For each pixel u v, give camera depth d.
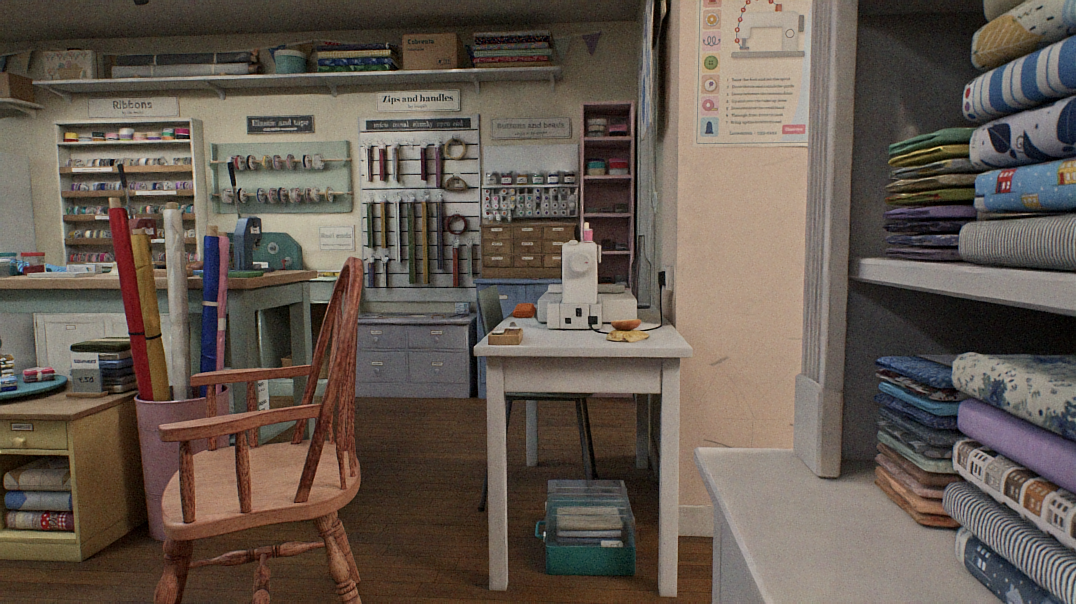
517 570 2.109
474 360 4.568
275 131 4.759
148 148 4.850
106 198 4.912
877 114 0.749
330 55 4.439
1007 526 0.459
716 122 2.209
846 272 0.707
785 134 2.195
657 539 2.318
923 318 0.766
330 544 1.608
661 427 1.902
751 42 2.174
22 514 2.236
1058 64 0.405
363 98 4.700
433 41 4.366
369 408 4.147
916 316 0.767
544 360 1.914
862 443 0.785
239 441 1.427
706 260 2.257
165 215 2.328
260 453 1.883
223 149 4.805
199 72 4.524
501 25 4.575
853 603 0.481
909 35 0.739
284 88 4.739
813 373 0.761
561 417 3.906
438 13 4.328
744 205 2.229
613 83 4.551
